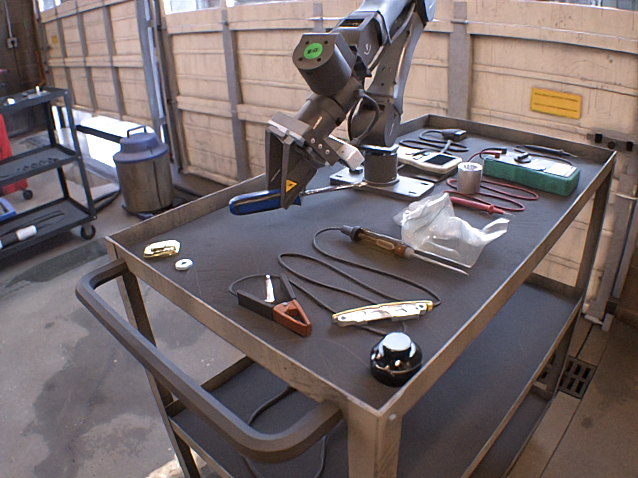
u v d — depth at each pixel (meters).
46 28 4.952
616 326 1.750
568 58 1.537
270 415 0.867
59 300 2.124
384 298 0.559
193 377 1.658
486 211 0.749
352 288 0.582
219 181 3.366
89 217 2.607
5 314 2.022
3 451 1.315
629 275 1.693
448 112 1.942
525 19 1.559
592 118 1.561
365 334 0.502
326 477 0.739
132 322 0.732
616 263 1.656
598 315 1.778
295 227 0.738
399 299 0.550
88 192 2.558
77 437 1.396
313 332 0.510
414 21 0.804
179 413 0.874
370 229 0.720
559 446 1.283
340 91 0.647
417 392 0.411
